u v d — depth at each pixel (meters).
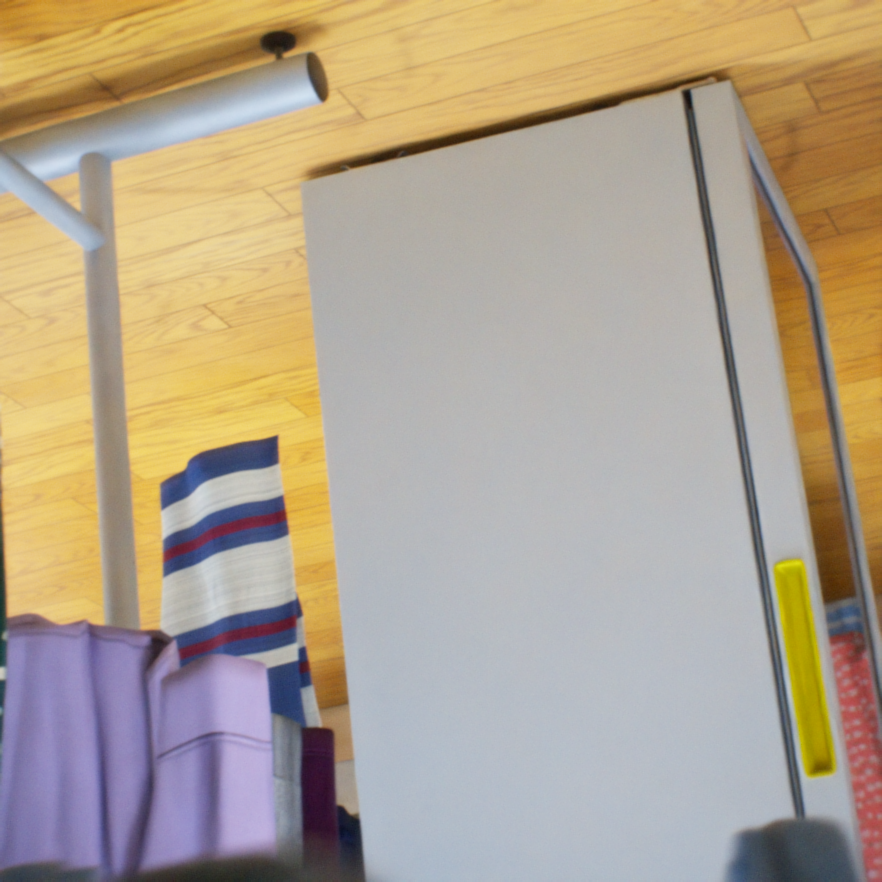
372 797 2.429
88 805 1.847
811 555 2.388
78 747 1.863
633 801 2.352
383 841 2.412
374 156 2.667
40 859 1.843
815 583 2.375
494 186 2.598
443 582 2.477
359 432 2.555
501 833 2.380
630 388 2.483
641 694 2.382
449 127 2.626
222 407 3.246
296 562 3.823
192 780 1.816
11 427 3.235
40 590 3.823
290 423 3.319
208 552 2.378
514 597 2.450
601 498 2.456
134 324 2.989
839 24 2.507
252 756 1.828
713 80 2.568
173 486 2.434
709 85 2.562
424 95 2.558
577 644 2.416
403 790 2.422
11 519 3.536
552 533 2.460
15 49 2.393
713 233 2.529
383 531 2.513
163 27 2.386
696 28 2.488
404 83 2.532
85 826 1.843
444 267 2.586
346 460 2.550
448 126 2.623
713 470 2.431
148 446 3.341
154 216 2.741
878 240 2.983
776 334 2.480
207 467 2.397
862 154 2.774
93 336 2.381
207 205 2.730
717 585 2.393
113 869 1.831
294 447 3.397
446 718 2.432
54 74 2.444
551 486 2.475
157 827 1.817
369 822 2.422
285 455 3.420
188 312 2.974
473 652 2.445
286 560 2.358
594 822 2.356
